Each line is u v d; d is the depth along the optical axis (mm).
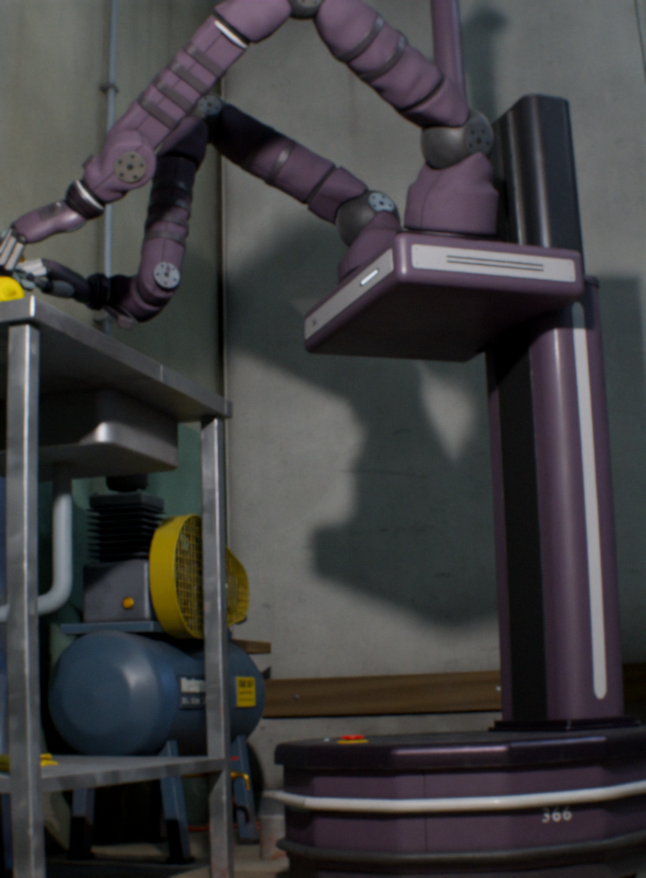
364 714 3601
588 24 3710
